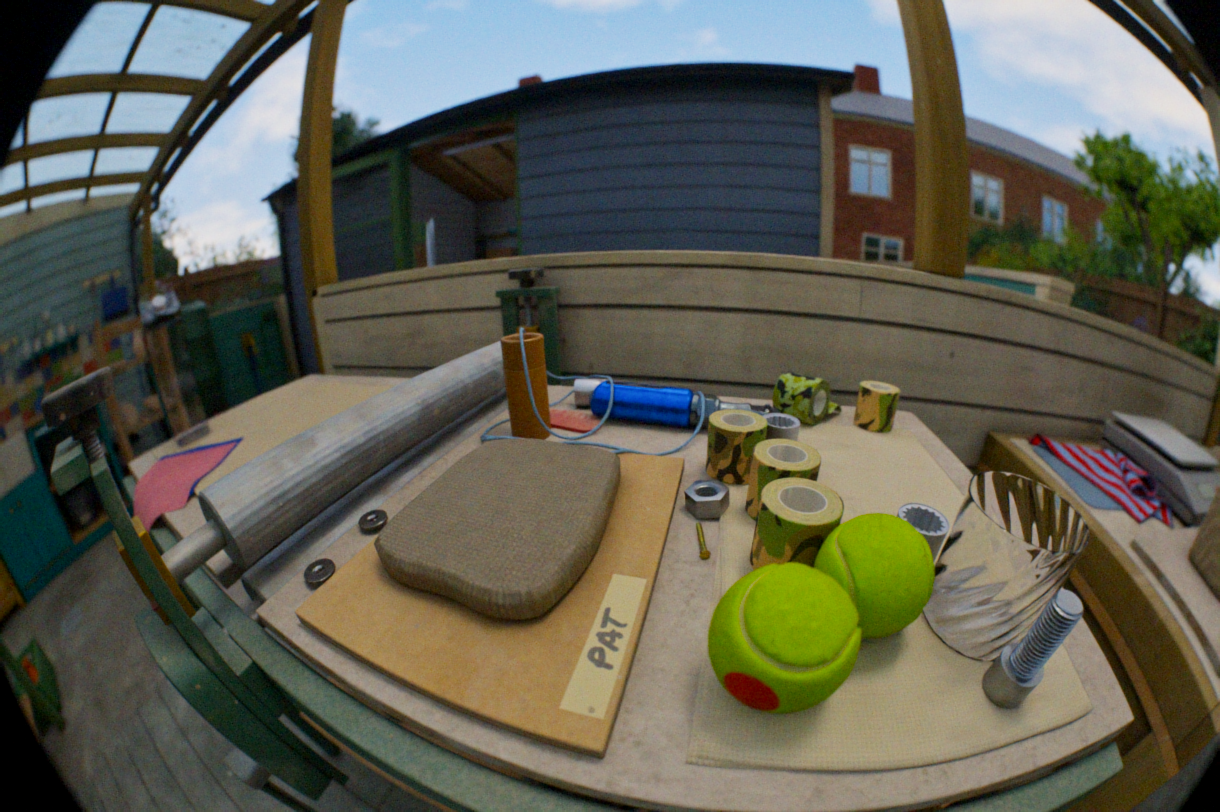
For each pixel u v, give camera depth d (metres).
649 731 0.141
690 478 0.345
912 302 0.505
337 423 0.277
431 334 0.730
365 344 0.785
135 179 0.851
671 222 1.892
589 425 0.445
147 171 0.846
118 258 1.080
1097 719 0.066
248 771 0.126
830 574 0.167
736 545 0.255
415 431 0.352
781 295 0.557
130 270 1.223
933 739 0.107
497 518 0.237
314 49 0.514
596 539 0.234
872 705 0.134
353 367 0.827
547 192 1.966
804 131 1.545
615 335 0.644
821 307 0.548
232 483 0.181
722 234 1.857
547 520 0.236
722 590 0.217
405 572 0.193
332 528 0.268
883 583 0.146
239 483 0.185
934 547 0.186
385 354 0.779
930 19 0.301
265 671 0.148
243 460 0.349
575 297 0.635
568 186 1.930
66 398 0.056
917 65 0.367
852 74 1.227
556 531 0.226
